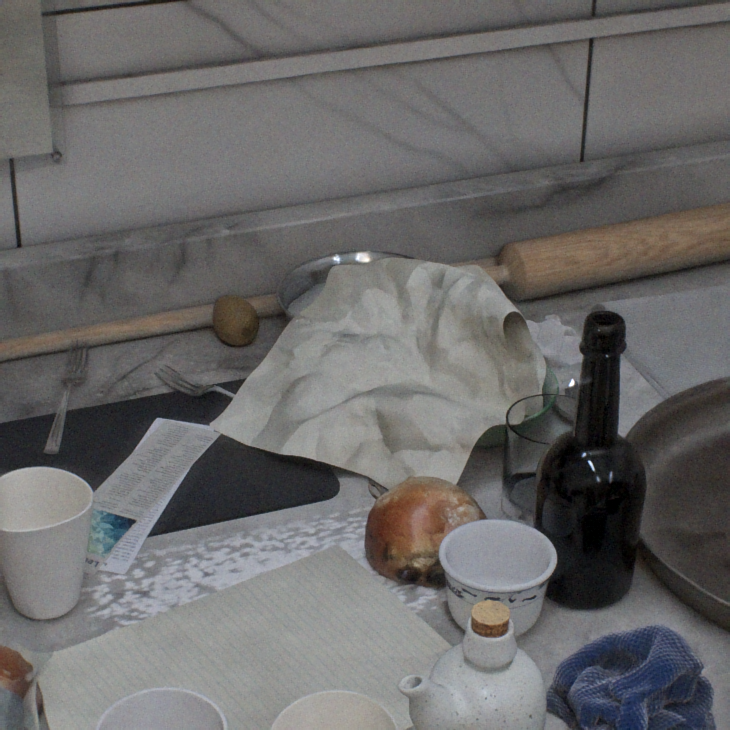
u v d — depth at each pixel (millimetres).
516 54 1833
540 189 1871
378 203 1825
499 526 1398
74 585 1379
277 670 1343
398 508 1429
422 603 1415
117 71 1687
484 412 1569
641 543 1423
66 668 1341
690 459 1592
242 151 1774
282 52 1738
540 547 1382
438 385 1607
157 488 1537
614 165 1912
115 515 1502
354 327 1659
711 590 1432
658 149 1953
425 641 1374
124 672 1338
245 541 1481
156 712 1182
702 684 1296
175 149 1747
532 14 1817
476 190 1855
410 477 1463
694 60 1914
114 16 1660
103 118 1705
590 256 1827
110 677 1334
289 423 1575
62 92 1664
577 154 1919
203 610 1403
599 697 1266
